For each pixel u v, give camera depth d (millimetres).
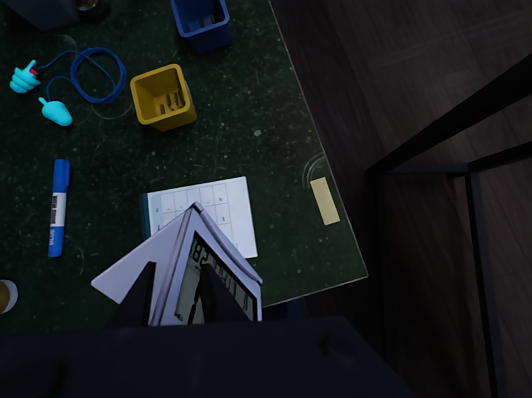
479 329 1058
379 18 1297
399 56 1259
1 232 375
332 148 1222
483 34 1238
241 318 88
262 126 363
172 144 372
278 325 53
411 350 1068
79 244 362
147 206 353
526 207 1110
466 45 1237
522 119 1165
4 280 354
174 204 350
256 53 381
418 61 1247
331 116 1245
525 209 1109
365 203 1171
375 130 1216
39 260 364
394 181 1174
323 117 1248
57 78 405
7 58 418
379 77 1252
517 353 1035
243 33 388
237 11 394
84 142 385
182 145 370
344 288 1127
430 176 1163
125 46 403
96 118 389
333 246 331
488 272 960
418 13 1283
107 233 361
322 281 326
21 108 403
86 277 354
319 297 1130
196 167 363
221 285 107
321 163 348
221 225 340
